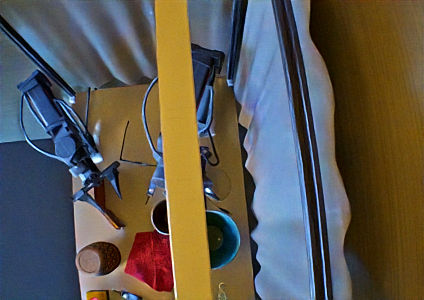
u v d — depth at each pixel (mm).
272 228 897
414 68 433
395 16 462
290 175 639
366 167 623
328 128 420
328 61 779
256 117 979
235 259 1274
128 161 1298
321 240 379
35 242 2186
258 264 2162
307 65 462
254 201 1216
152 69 1307
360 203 658
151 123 1362
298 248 587
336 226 418
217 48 1176
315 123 491
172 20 407
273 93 736
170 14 408
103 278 1263
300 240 568
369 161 608
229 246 1246
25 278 2143
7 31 848
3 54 1145
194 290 355
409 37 434
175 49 400
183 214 369
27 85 1111
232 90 1383
